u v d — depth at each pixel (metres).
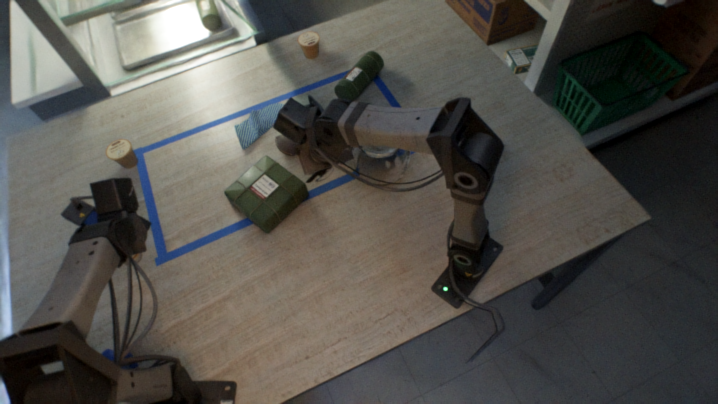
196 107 1.250
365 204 1.045
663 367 1.492
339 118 0.700
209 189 1.099
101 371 0.515
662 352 1.517
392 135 0.630
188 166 1.142
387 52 1.313
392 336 0.882
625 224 0.972
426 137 0.595
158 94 1.289
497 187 1.044
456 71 1.252
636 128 1.952
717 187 1.835
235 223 1.043
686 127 2.006
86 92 1.307
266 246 1.006
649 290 1.632
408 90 1.226
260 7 2.693
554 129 1.121
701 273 1.651
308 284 0.951
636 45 1.813
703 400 1.431
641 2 1.676
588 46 1.770
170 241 1.030
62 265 0.589
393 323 0.895
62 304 0.520
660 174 1.887
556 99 1.849
